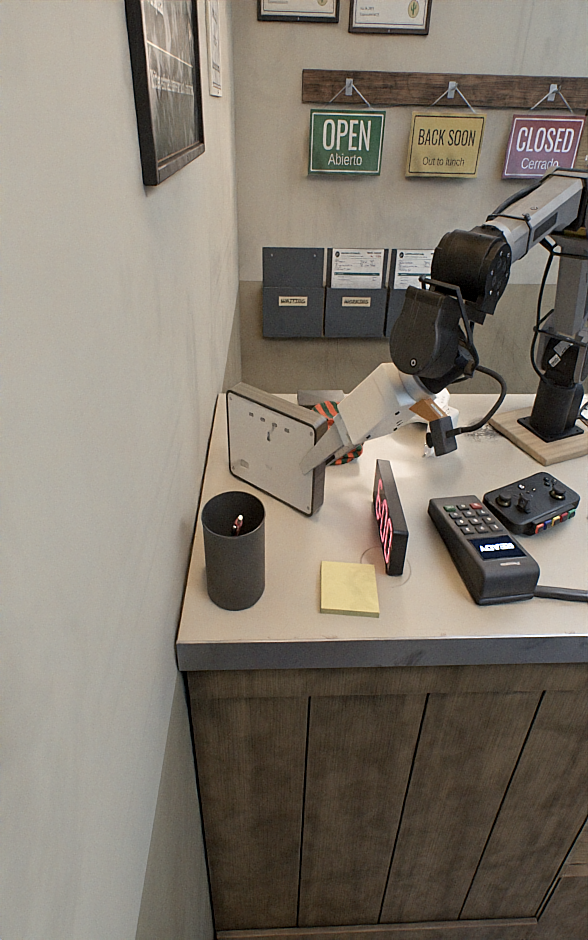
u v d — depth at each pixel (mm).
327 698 682
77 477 292
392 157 1832
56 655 262
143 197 451
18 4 224
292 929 992
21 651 225
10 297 216
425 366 505
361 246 1967
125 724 389
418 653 603
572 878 950
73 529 286
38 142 243
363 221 1926
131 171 411
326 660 603
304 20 1631
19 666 223
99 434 331
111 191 358
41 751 244
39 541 243
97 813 324
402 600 637
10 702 215
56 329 264
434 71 1719
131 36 401
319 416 710
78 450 294
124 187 391
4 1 212
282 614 616
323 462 734
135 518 420
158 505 509
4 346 211
